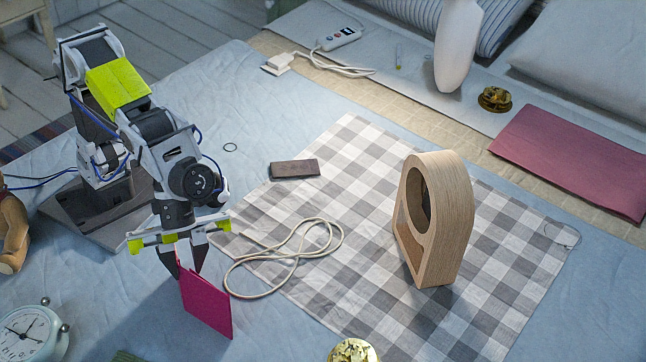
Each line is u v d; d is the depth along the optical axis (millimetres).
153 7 2996
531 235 1280
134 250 951
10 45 2692
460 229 1052
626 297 1179
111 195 1208
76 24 2845
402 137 1479
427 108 1586
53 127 2320
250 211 1278
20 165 1321
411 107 1586
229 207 1284
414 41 1795
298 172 1357
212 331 1074
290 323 1095
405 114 1563
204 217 1011
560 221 1314
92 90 949
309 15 1863
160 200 957
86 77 941
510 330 1112
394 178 1376
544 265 1225
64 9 2793
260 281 1156
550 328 1122
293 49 1741
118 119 936
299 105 1544
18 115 2364
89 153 1110
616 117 1618
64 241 1194
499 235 1274
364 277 1176
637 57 1540
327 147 1436
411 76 1665
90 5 2893
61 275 1137
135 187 1274
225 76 1611
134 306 1100
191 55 2724
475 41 1471
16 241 1102
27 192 1278
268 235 1235
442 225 1037
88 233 1190
